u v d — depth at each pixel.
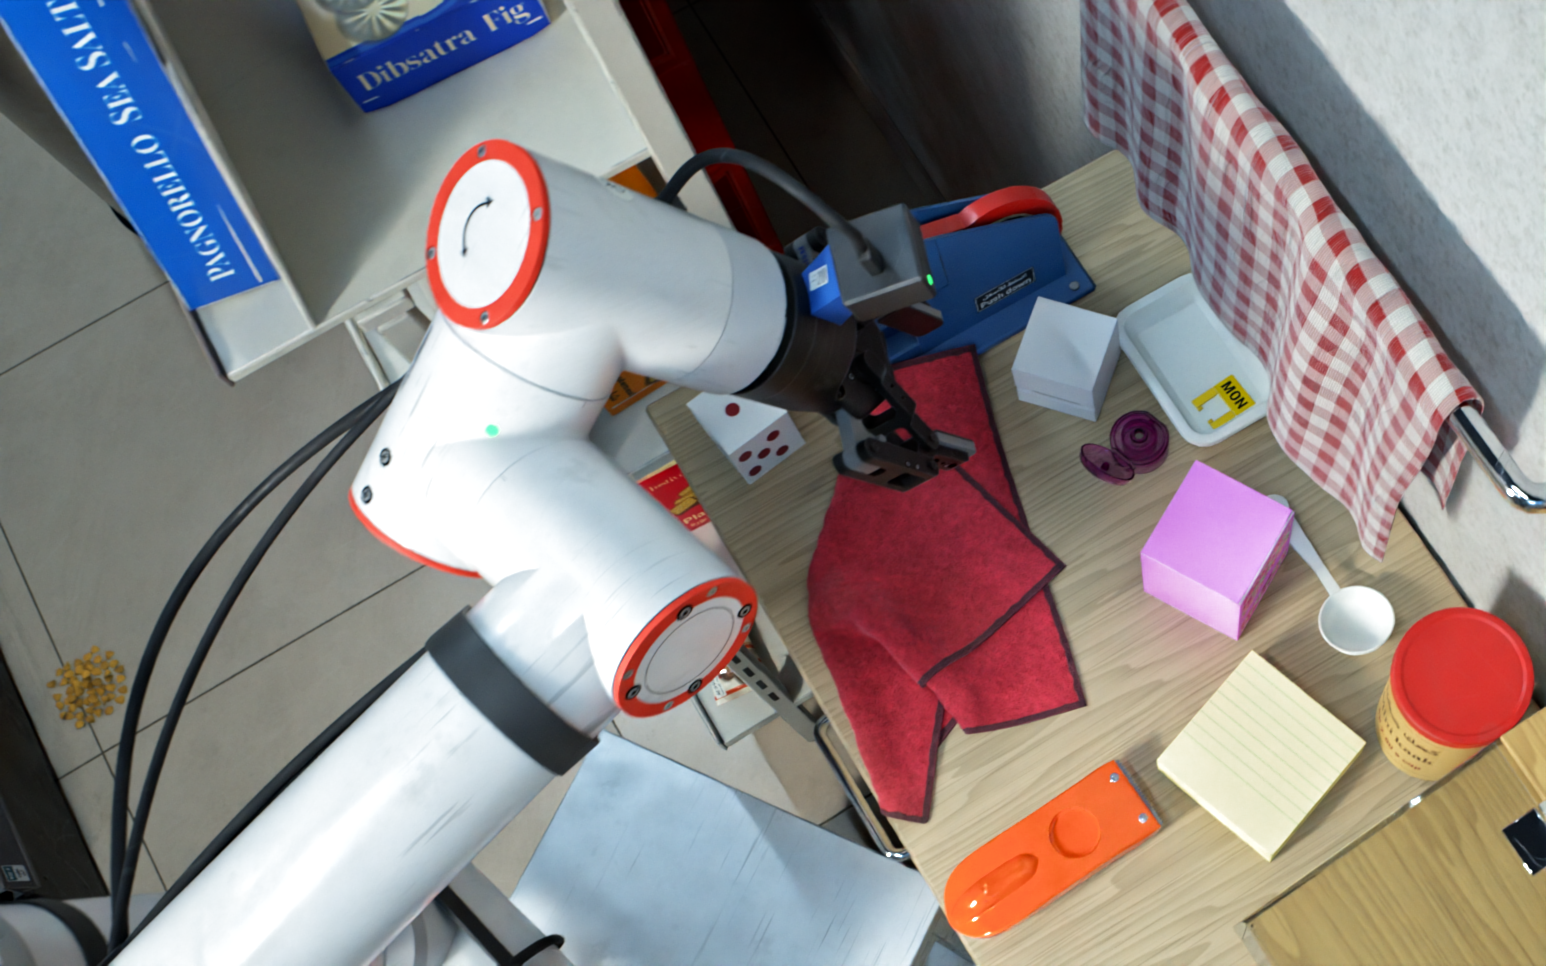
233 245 0.821
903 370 1.071
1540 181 0.679
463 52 0.885
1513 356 0.799
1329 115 0.833
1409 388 0.751
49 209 2.050
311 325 0.849
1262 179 0.774
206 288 0.835
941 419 1.074
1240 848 1.014
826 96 2.132
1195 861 1.011
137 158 0.739
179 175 0.762
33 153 2.070
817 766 1.909
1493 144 0.697
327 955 0.606
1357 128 0.812
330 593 1.937
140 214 0.768
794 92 2.132
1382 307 0.745
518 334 0.616
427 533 0.652
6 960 0.666
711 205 0.956
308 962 0.601
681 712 1.919
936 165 1.930
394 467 0.643
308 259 0.865
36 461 1.964
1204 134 0.802
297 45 0.899
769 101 2.127
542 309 0.605
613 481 0.650
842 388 0.772
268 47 0.898
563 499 0.632
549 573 0.625
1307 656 1.047
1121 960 0.994
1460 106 0.704
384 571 1.946
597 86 0.899
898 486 0.819
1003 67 1.380
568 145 0.889
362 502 0.653
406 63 0.869
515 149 0.594
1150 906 1.003
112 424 1.980
